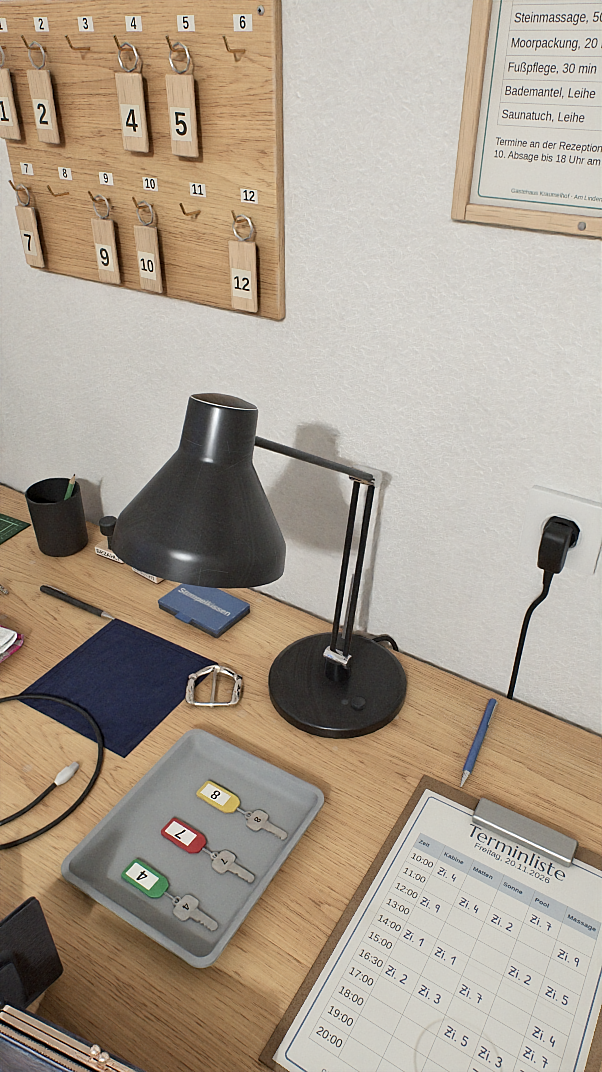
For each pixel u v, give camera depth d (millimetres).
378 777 814
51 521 1116
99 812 777
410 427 832
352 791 799
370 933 669
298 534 1010
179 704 903
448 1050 592
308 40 696
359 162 723
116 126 842
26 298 1094
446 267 724
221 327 915
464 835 750
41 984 623
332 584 1019
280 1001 626
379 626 1007
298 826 757
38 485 1154
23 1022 522
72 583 1101
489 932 669
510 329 718
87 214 929
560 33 582
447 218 701
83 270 979
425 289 746
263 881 691
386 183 718
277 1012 619
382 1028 605
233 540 533
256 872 719
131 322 998
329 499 950
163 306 952
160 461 1099
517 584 851
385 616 992
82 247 960
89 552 1167
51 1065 508
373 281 774
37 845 746
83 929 676
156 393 1035
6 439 1302
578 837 753
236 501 541
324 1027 605
